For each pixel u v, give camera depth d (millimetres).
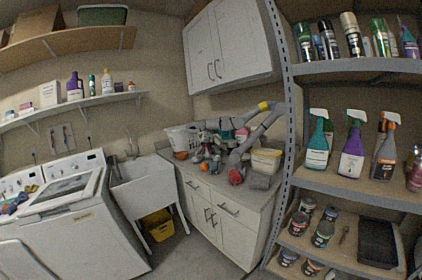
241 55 632
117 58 1018
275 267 606
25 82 388
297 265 552
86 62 815
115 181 964
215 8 636
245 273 681
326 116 370
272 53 523
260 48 525
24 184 382
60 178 623
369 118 354
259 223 475
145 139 1358
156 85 1358
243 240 601
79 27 467
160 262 828
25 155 472
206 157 977
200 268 778
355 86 379
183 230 1235
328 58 289
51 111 570
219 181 655
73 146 844
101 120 1028
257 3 434
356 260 191
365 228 281
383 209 260
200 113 1605
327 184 328
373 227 246
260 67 563
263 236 566
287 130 426
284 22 572
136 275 619
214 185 625
